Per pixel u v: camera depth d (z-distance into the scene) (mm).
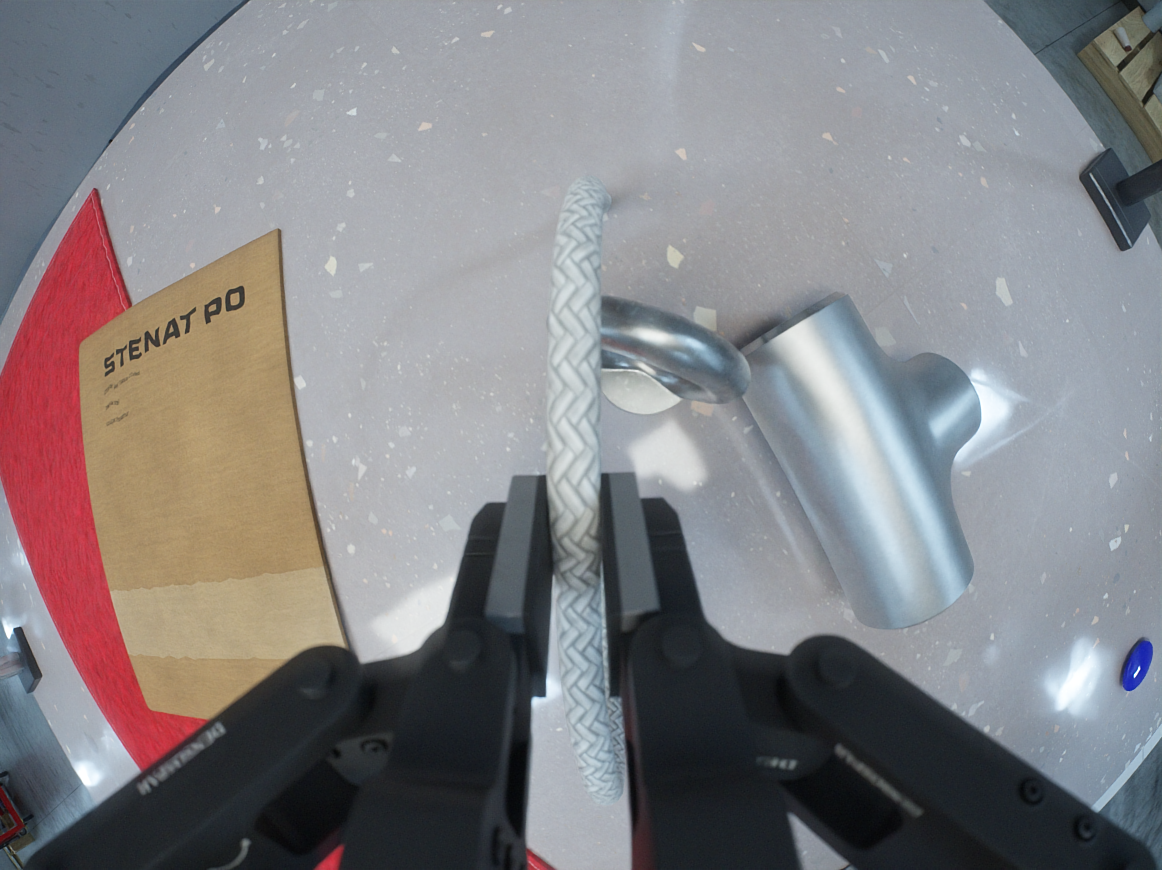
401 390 217
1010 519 190
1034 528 188
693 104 207
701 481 205
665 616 58
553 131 213
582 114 212
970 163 193
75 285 242
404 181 219
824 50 201
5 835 1042
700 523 205
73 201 252
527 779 56
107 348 231
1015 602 188
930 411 152
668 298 207
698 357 112
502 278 214
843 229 200
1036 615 186
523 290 213
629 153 210
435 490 215
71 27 144
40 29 122
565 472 82
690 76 208
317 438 221
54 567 242
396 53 222
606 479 88
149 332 227
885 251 198
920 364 165
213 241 231
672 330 110
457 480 214
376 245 220
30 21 110
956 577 140
